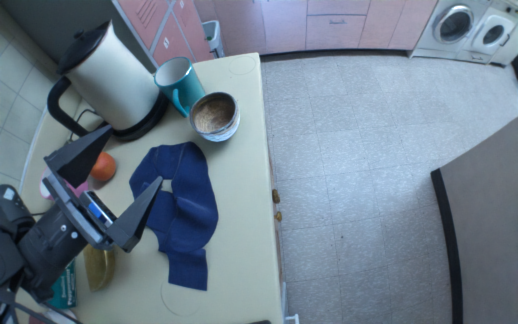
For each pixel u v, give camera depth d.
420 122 1.357
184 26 0.735
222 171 0.377
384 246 1.074
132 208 0.195
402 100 1.443
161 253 0.327
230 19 1.267
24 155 0.317
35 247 0.123
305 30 1.397
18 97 0.293
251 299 0.288
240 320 0.275
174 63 0.389
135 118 0.390
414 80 1.513
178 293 0.298
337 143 1.355
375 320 0.907
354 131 1.377
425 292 0.919
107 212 0.243
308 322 0.954
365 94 1.489
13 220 0.120
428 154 1.256
